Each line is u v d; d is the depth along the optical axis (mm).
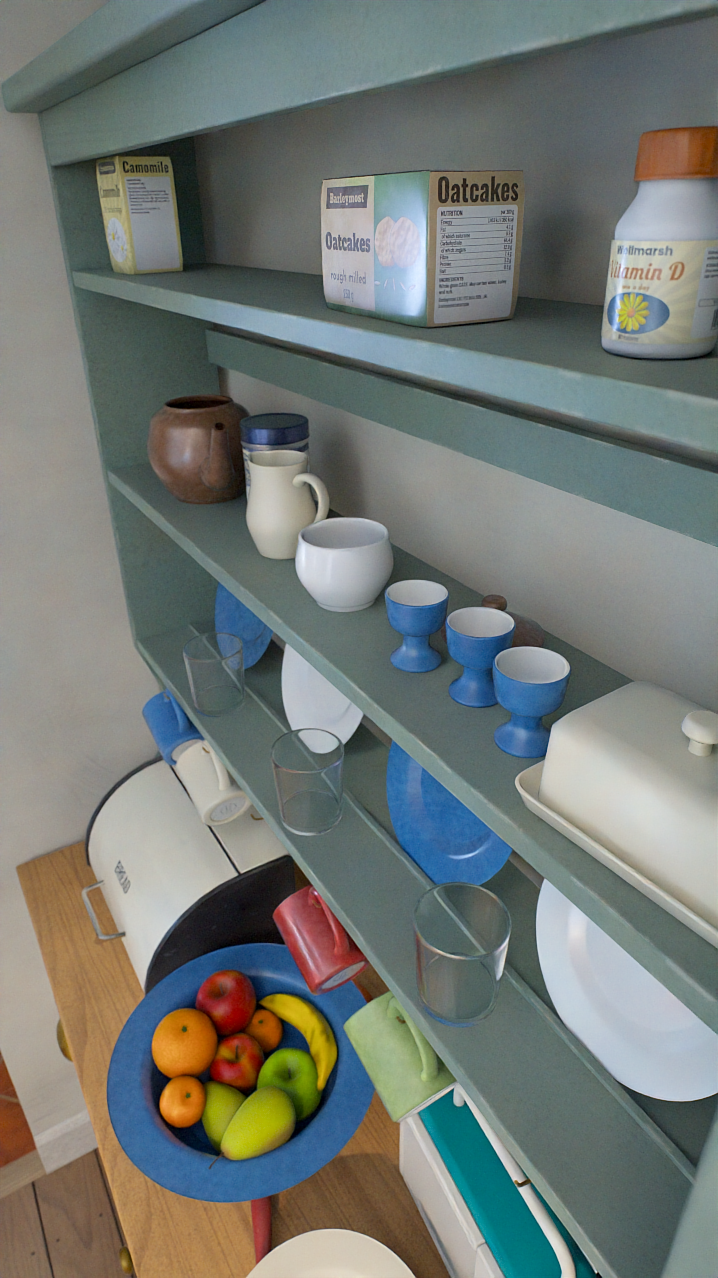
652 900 410
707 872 385
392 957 723
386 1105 728
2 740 1284
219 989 1027
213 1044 967
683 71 467
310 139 826
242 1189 836
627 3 268
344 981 883
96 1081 1022
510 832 473
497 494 717
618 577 617
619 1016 627
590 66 520
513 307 478
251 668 1183
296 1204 890
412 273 454
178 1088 921
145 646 1251
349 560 680
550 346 393
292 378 934
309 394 908
